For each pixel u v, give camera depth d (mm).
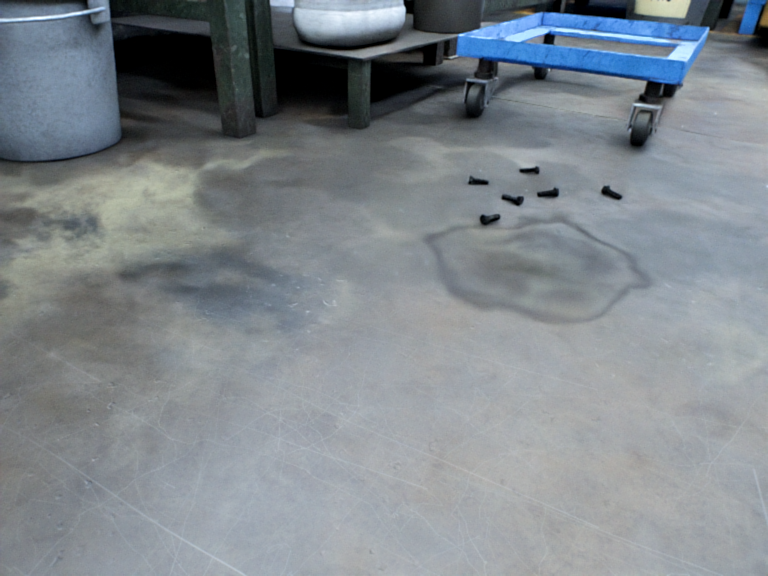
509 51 826
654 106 771
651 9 1729
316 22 794
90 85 678
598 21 1134
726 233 564
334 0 769
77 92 667
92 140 708
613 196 636
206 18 726
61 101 659
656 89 777
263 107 864
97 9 631
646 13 1745
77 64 653
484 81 876
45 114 657
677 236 555
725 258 518
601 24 1133
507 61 848
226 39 716
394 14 849
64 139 683
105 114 714
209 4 706
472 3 972
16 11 589
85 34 648
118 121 753
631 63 752
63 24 622
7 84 627
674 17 1714
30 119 655
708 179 695
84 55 657
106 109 714
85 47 654
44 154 683
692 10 1704
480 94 883
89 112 690
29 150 677
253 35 810
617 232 559
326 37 802
